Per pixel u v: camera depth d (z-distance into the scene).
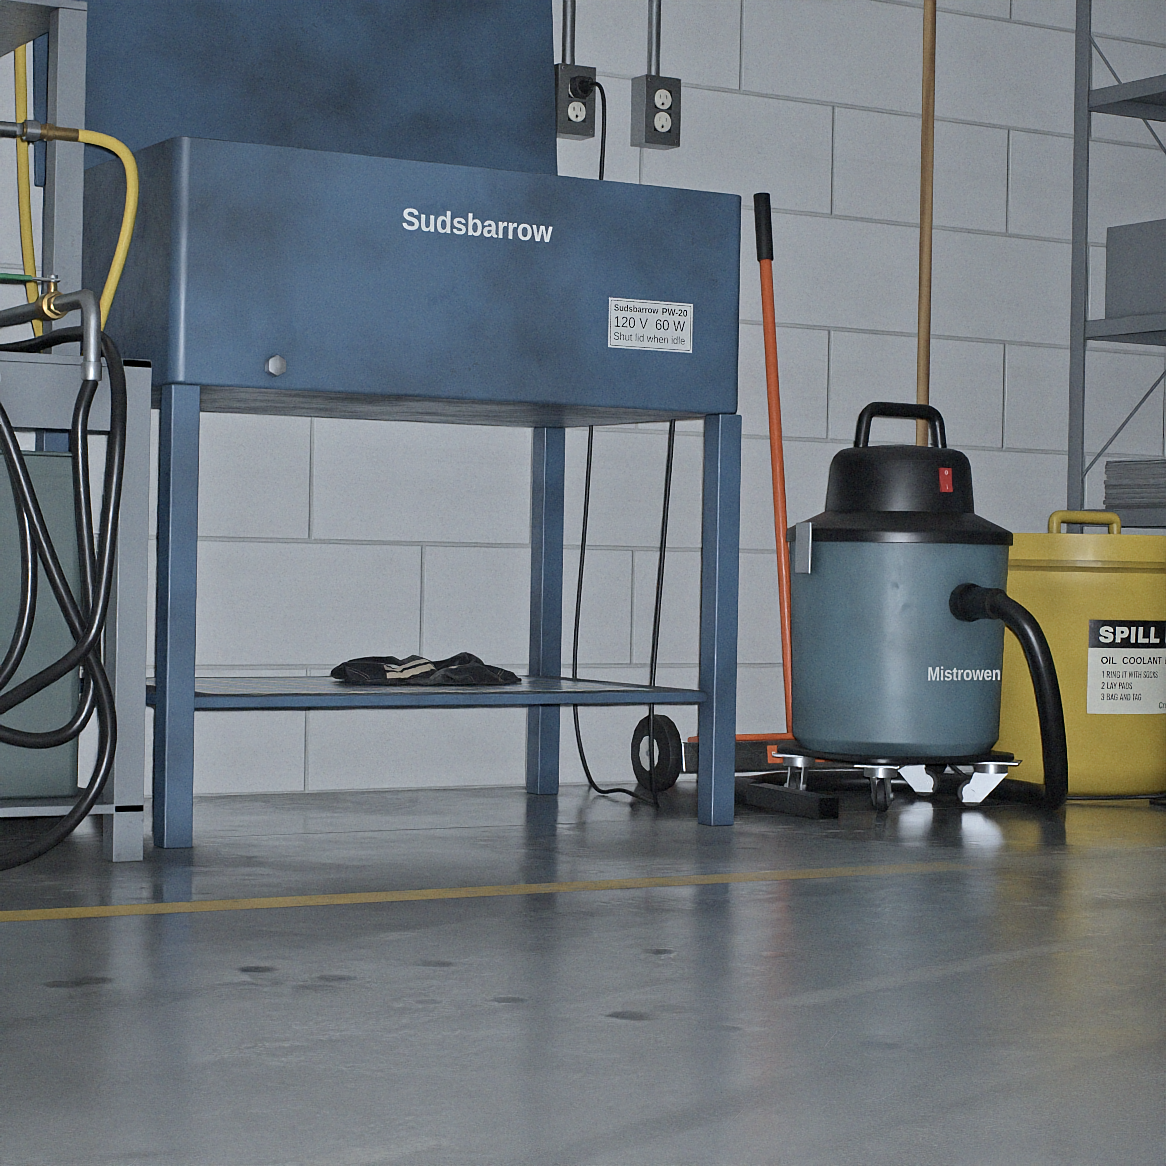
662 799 4.133
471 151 4.144
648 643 4.449
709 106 4.493
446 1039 2.023
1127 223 4.985
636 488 4.431
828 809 3.886
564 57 4.323
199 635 4.031
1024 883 3.106
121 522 3.137
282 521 4.099
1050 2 4.878
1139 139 4.997
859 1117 1.763
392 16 4.092
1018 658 4.402
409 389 3.459
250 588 4.073
